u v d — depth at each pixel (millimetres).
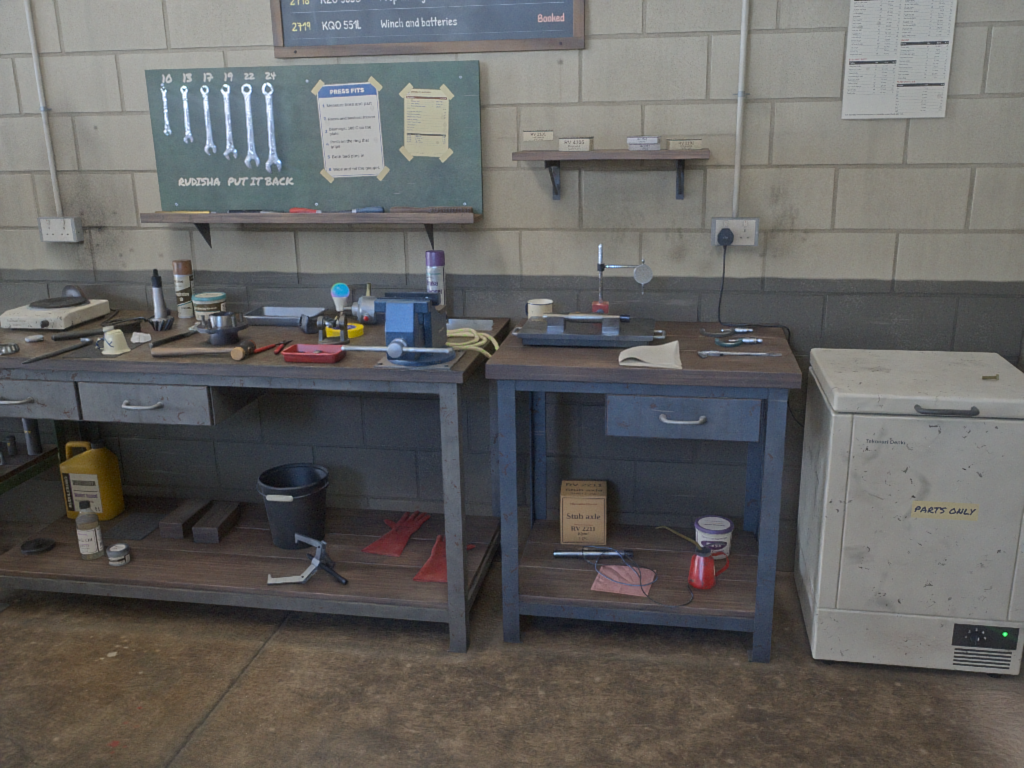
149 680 2688
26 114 3281
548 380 2562
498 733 2430
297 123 3077
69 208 3351
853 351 2885
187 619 3017
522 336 2742
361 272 3224
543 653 2790
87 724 2495
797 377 2439
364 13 2963
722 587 2837
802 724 2444
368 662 2759
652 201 2984
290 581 2892
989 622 2557
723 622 2712
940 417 2436
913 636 2607
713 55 2830
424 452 3375
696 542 2822
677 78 2868
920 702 2527
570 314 2752
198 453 3543
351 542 3184
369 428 3386
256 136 3114
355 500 3481
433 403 3314
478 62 2922
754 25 2787
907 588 2571
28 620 3027
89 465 3334
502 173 3043
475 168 3016
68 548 3176
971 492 2465
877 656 2643
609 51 2880
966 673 2654
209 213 3074
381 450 3403
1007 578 2513
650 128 2923
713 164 2920
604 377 2532
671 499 3258
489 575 3273
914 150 2806
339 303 3175
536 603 2805
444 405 2582
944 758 2306
